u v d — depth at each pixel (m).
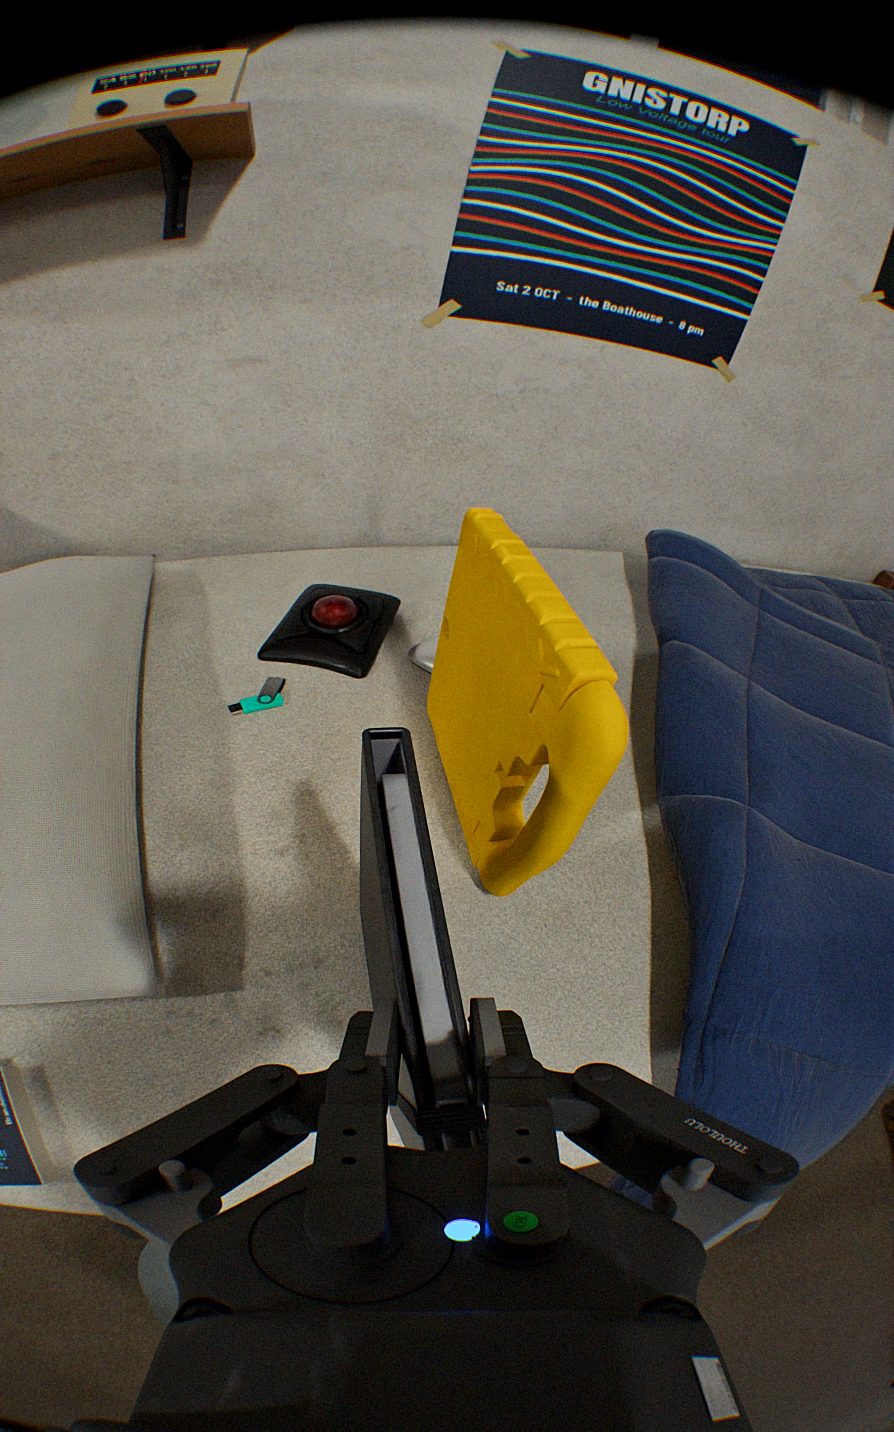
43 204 0.158
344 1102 0.102
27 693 0.375
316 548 0.802
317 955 0.390
